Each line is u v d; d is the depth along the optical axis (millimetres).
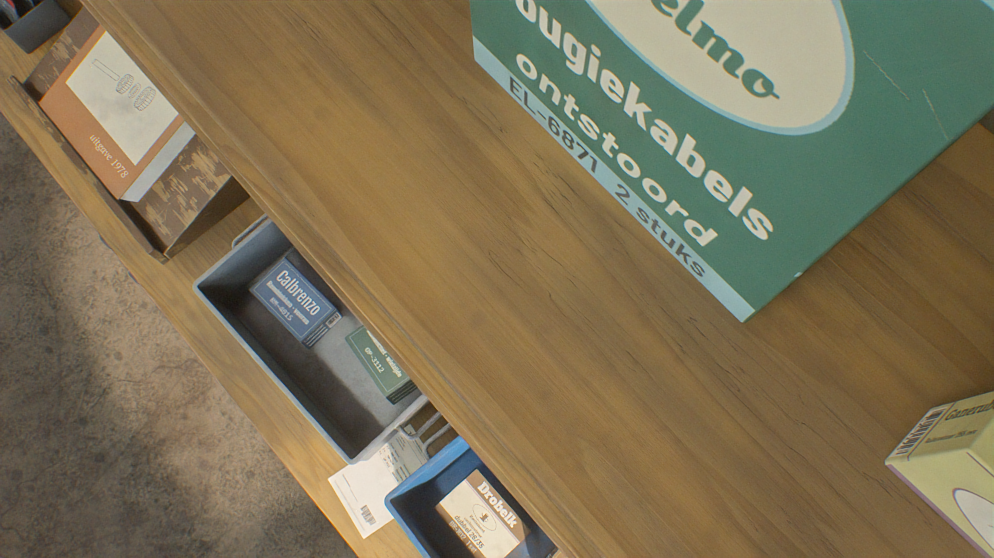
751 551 296
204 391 2189
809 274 326
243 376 1289
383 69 354
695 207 281
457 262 329
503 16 299
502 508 1188
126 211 1322
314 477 1243
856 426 309
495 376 316
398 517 1118
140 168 1279
